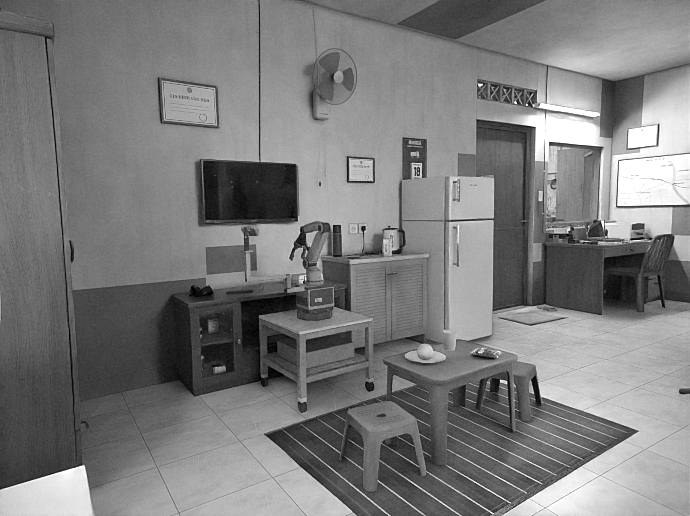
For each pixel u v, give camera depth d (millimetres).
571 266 5317
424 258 3968
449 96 4582
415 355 2442
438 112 4516
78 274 2924
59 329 1860
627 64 5480
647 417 2640
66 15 2810
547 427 2512
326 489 1987
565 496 1930
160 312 3206
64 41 2811
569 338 4200
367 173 4081
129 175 3044
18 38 1735
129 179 3045
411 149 4351
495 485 1997
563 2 3779
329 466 2154
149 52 3065
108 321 3034
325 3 3684
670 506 1876
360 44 3966
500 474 2077
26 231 1781
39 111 1780
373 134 4104
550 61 5269
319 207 3848
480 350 2443
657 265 5266
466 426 2526
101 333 3016
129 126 3026
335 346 2943
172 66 3147
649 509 1856
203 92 3257
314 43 3724
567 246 5320
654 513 1833
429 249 4004
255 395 2999
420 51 4338
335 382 3197
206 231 3342
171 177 3187
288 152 3659
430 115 4462
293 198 3615
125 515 1857
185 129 3218
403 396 2934
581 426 2523
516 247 5477
